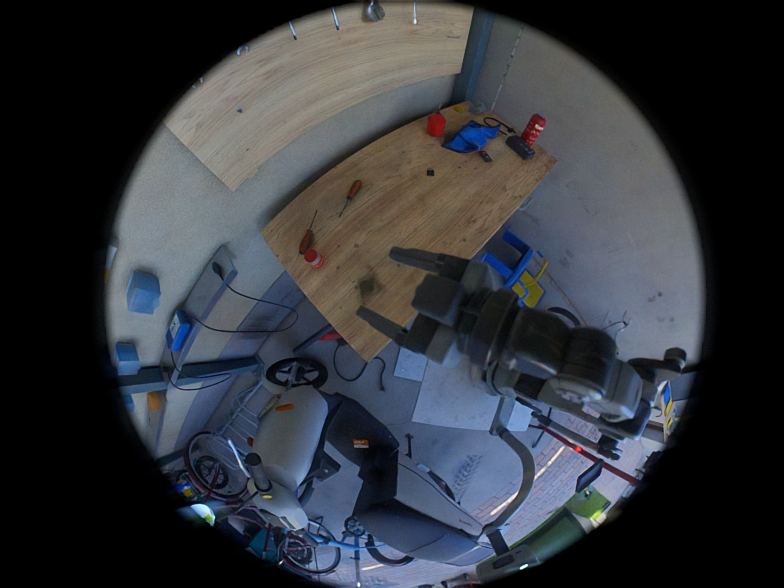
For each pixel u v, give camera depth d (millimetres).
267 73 193
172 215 284
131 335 258
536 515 1026
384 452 936
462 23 241
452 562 376
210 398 1029
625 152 360
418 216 567
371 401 1281
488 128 630
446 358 126
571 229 977
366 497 635
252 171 413
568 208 892
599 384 69
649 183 340
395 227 560
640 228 526
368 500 601
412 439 1237
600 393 71
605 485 1005
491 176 602
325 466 493
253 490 254
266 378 965
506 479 1159
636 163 343
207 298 496
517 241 1275
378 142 619
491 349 108
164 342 450
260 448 459
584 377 75
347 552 925
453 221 567
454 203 577
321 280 532
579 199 782
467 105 687
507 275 1256
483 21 211
